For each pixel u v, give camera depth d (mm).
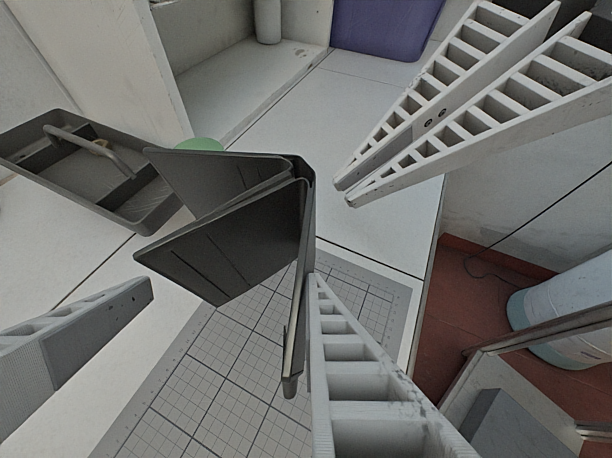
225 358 252
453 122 103
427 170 109
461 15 752
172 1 285
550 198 1017
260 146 463
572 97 86
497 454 733
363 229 356
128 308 88
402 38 667
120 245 331
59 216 356
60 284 296
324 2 639
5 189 384
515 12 110
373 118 530
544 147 900
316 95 583
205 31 611
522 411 796
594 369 1099
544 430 769
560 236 1114
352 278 307
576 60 91
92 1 263
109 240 334
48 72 392
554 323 727
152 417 223
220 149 176
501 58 104
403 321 278
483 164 1035
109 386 238
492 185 1082
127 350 257
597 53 86
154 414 224
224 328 269
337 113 538
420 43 666
